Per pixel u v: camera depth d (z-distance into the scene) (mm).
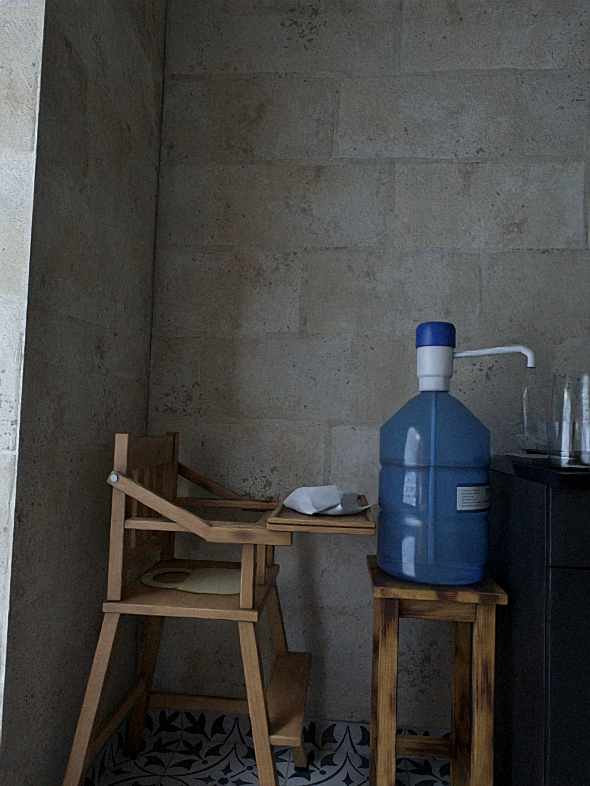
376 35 1632
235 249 1631
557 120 1572
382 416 1565
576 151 1563
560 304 1542
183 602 1115
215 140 1653
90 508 1265
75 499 1192
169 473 1447
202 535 1075
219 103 1659
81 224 1185
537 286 1550
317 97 1634
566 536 971
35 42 1020
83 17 1168
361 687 1527
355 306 1589
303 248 1614
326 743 1515
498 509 1284
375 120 1617
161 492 1372
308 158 1628
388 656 1148
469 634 1338
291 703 1171
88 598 1270
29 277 999
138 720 1455
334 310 1593
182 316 1631
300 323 1602
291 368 1595
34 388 1020
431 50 1614
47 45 1032
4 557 967
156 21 1607
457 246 1576
